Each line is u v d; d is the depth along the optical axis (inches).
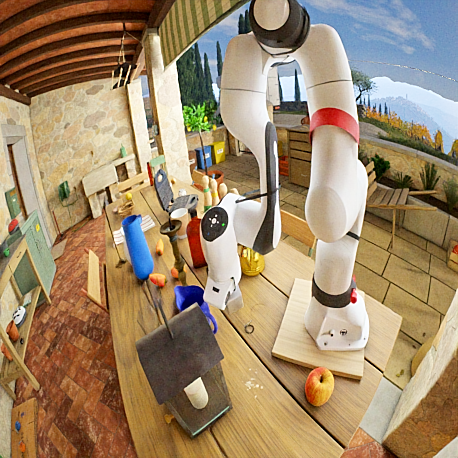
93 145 158.47
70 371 47.59
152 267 34.79
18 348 37.36
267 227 18.35
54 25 44.26
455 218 53.78
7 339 28.83
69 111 132.78
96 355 54.61
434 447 12.09
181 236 44.26
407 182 90.20
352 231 17.16
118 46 99.03
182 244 42.61
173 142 97.11
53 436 27.10
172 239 25.20
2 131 55.74
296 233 37.46
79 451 27.61
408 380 32.88
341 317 18.58
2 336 26.59
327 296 18.57
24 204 105.02
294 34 11.18
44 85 93.71
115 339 24.70
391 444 22.46
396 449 21.02
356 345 18.44
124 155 172.51
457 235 52.68
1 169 56.64
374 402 33.59
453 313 17.18
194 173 75.17
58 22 45.19
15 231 59.60
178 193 63.35
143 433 14.98
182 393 18.34
